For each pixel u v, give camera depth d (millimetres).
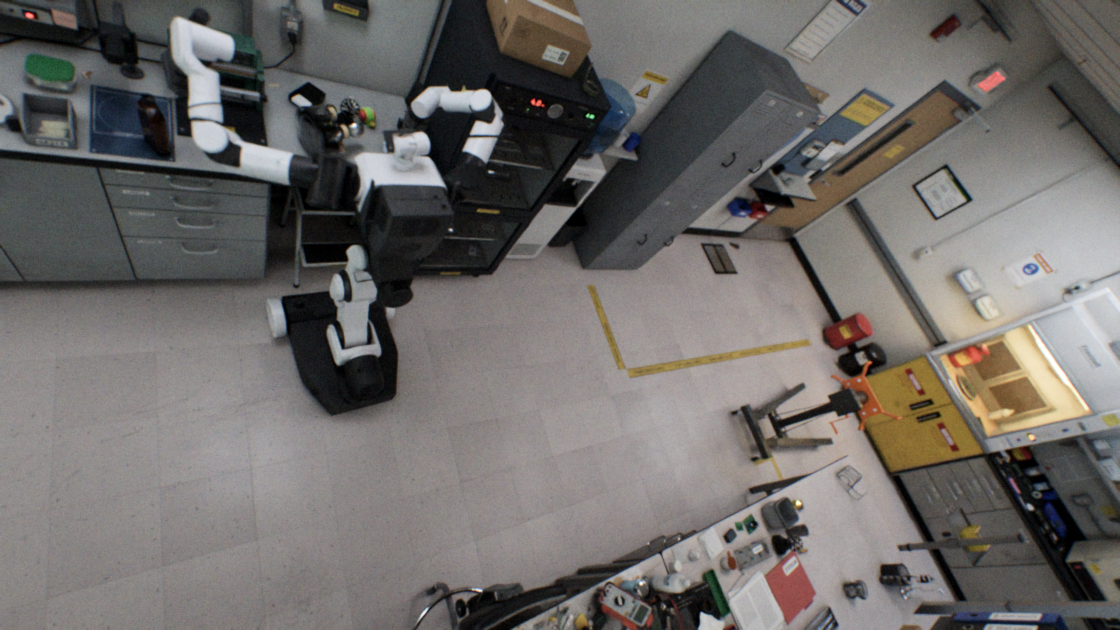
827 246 5643
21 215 1612
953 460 4358
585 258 3736
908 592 2697
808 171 4403
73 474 1779
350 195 1398
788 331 5005
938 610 2784
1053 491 4170
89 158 1475
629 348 3639
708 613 1892
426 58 2183
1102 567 3645
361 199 1426
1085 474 4054
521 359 3072
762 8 2527
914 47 3236
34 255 1783
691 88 2808
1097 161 3877
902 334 5082
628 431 3263
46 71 1464
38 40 1554
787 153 3988
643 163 3163
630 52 2519
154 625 1712
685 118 2859
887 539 2880
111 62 1349
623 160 3314
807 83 3229
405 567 2203
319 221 2772
